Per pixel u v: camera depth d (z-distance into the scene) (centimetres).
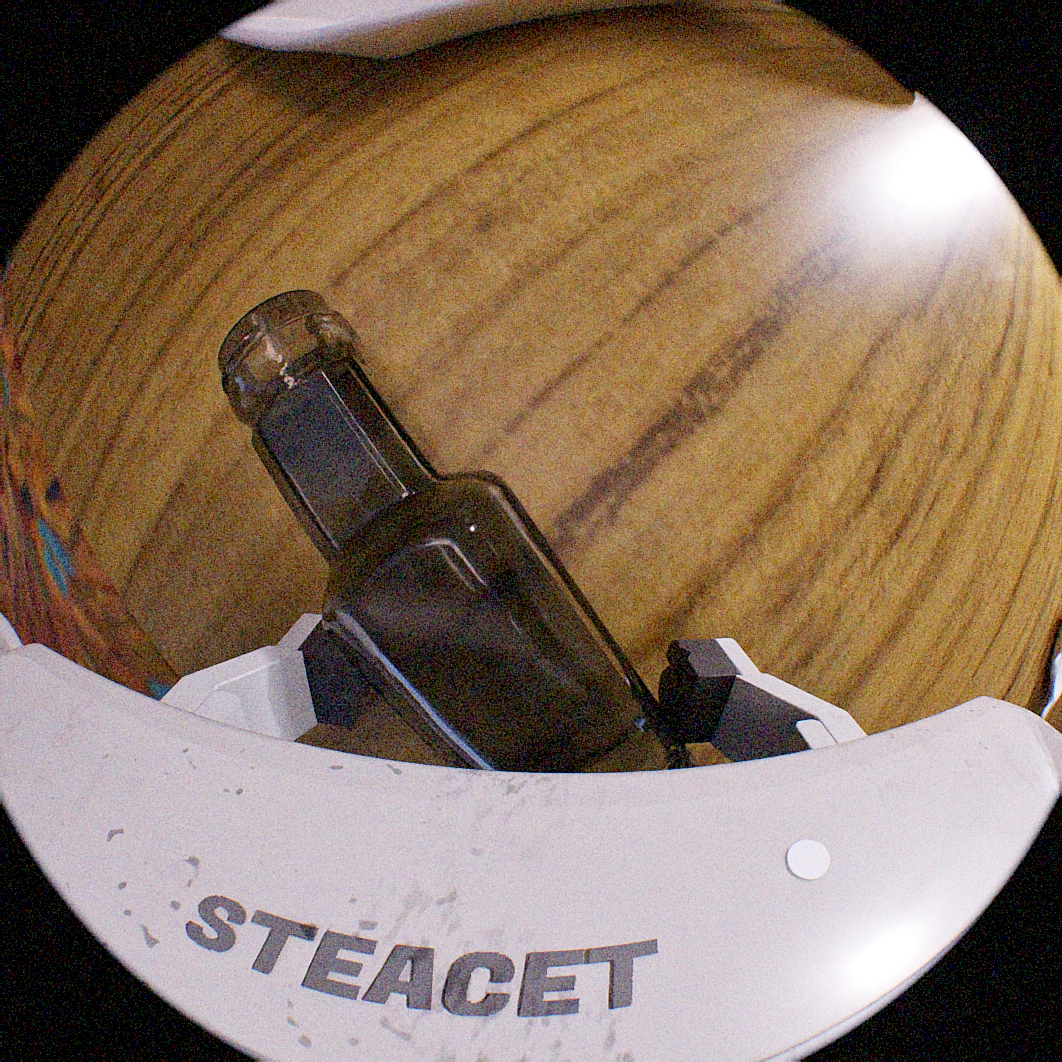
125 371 8.9
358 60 7.6
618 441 9.9
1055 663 11.2
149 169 7.5
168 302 8.7
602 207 9.0
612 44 7.9
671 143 8.7
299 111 7.9
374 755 10.7
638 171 8.9
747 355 9.7
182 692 5.3
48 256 7.3
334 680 7.6
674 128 8.6
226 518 9.7
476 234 9.0
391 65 7.8
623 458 9.9
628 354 9.6
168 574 9.8
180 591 9.9
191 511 9.6
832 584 10.6
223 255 8.6
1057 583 11.9
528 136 8.6
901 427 10.1
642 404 9.8
